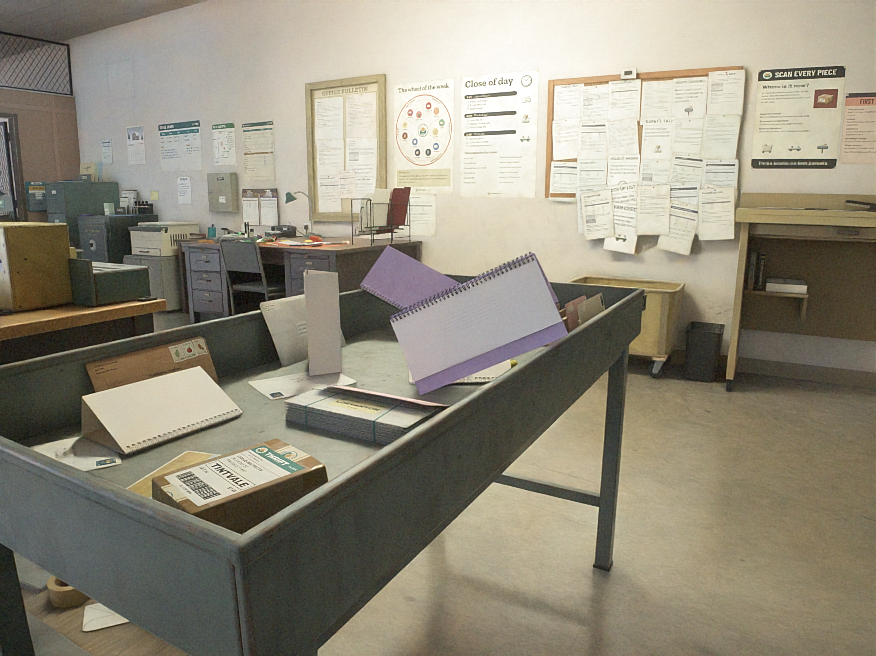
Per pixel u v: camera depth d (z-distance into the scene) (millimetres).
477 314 1092
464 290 1102
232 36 5554
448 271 4887
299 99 5303
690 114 3796
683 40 3749
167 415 928
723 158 3743
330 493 498
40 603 1406
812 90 3458
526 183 4432
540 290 1060
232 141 5783
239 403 1073
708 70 3693
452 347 1105
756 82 3596
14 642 848
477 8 4366
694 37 3715
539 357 936
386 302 1609
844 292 3538
